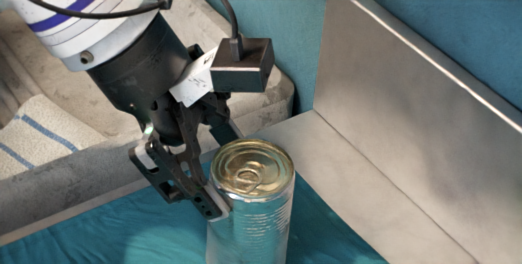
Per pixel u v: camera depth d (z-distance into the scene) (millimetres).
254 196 769
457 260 884
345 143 1003
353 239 895
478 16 812
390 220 919
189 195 738
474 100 816
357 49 937
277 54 1114
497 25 796
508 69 802
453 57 855
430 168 898
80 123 1148
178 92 746
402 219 921
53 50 703
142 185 934
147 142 718
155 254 864
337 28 954
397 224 915
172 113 751
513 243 832
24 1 674
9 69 1253
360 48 932
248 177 791
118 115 1195
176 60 730
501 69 809
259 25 1127
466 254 891
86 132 1133
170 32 735
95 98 1218
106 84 724
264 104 1060
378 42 904
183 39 1220
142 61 712
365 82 943
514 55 791
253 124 1065
